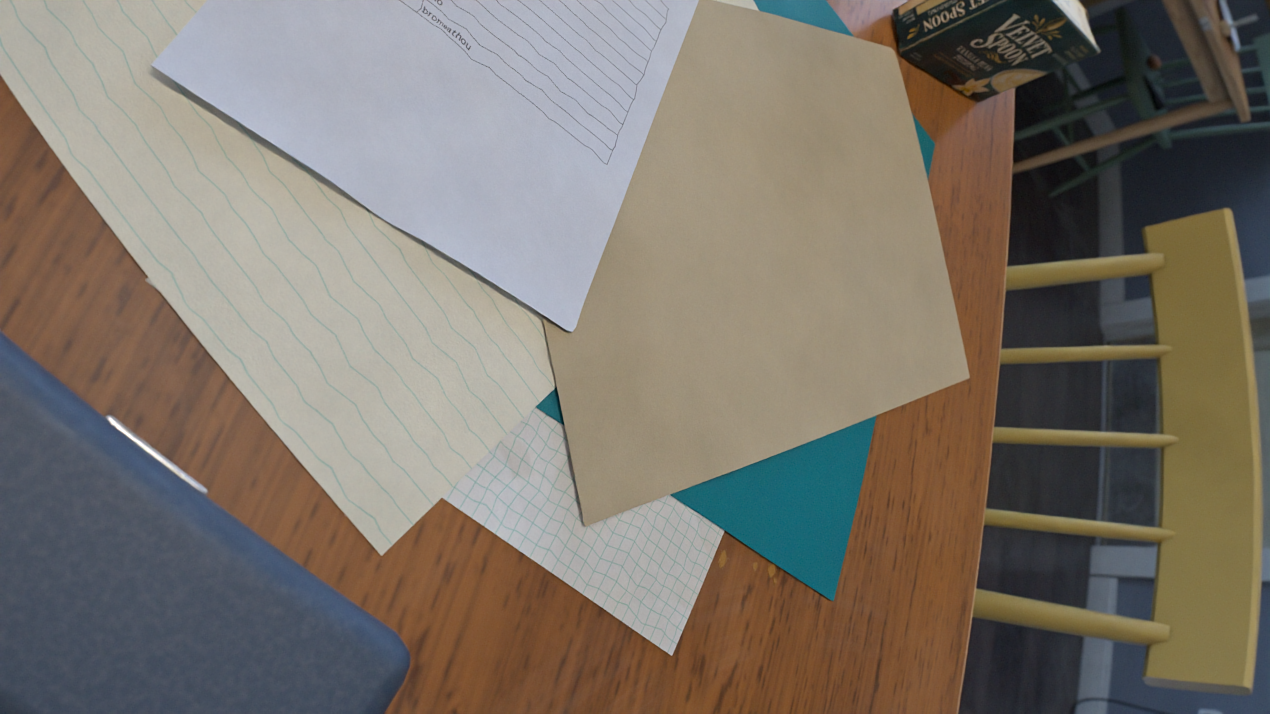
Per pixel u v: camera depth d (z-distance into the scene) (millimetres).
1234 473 500
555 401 240
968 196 459
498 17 247
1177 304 577
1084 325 2605
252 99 192
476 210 231
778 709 285
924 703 350
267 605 147
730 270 302
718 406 286
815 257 341
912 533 362
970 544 398
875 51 411
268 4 199
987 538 1897
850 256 360
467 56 237
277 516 184
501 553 222
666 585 258
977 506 408
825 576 313
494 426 225
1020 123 2503
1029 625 539
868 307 364
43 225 159
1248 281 2314
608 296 259
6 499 121
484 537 219
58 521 126
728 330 296
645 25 291
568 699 228
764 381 305
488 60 241
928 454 382
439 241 220
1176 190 2699
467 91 235
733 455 287
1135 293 2666
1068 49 420
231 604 142
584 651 234
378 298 208
